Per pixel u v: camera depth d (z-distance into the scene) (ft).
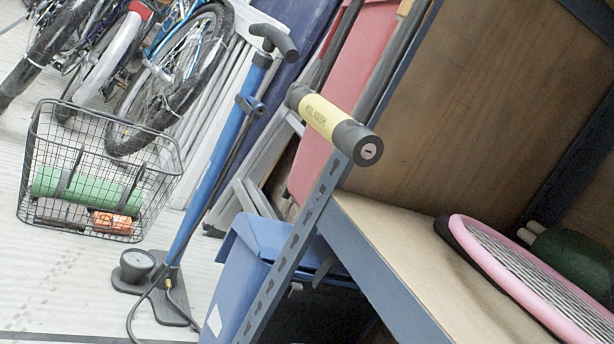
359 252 1.558
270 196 5.469
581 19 2.000
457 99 1.982
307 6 4.561
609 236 2.283
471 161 2.202
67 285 3.071
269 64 2.941
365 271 1.508
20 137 4.560
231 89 4.385
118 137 5.097
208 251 4.272
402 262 1.494
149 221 3.966
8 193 3.668
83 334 2.774
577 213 2.441
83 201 3.840
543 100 2.192
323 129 1.572
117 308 3.093
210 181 3.184
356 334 2.738
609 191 2.337
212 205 4.963
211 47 4.386
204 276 3.885
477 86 1.990
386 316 1.378
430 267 1.575
